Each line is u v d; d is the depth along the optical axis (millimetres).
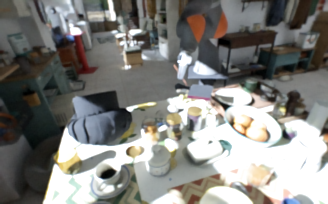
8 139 1173
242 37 2502
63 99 1950
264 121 772
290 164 578
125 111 790
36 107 1630
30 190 1429
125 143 766
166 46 4246
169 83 3156
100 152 727
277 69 3305
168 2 3641
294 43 3116
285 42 3264
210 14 1196
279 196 525
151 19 5593
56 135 1732
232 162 648
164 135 798
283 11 2721
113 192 550
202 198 468
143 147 739
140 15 8016
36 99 1544
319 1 2980
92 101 698
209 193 485
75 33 3541
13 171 1363
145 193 560
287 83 2907
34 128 1718
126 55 3895
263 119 778
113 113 721
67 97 1987
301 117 833
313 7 3003
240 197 472
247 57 3148
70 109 1805
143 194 557
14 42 1840
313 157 525
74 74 3401
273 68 2939
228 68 2869
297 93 785
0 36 1949
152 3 5562
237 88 1159
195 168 633
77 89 3088
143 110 994
